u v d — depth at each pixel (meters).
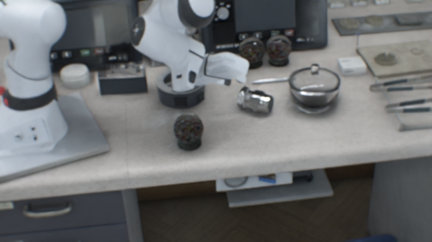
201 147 1.773
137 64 2.092
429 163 2.101
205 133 1.821
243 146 1.772
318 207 2.974
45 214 1.721
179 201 3.029
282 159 1.740
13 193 1.682
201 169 1.721
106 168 1.712
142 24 1.627
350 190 3.058
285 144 1.774
